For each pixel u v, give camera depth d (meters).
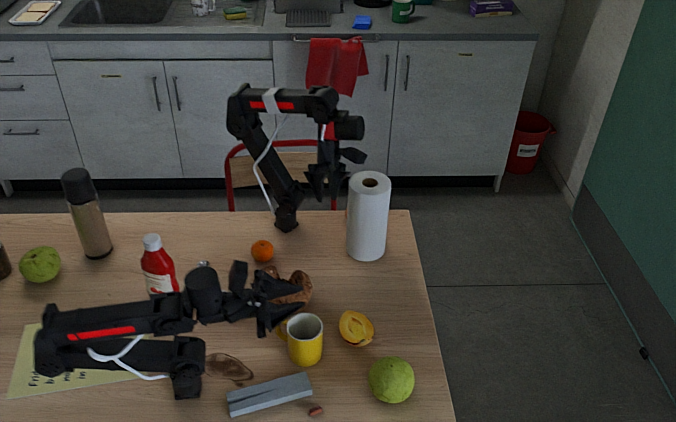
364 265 1.566
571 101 2.962
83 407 1.214
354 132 1.380
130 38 2.447
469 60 2.585
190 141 2.800
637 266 2.284
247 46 2.529
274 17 2.603
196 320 1.079
